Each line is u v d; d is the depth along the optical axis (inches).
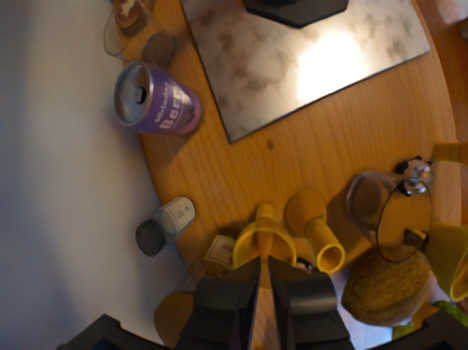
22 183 3.37
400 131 7.06
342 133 8.00
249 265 4.03
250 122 8.65
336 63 7.22
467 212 28.14
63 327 3.21
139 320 6.34
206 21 8.43
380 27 6.20
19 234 2.89
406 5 5.37
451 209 6.29
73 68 6.37
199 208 10.40
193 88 9.55
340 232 8.61
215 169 9.85
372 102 7.34
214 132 9.59
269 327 10.48
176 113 6.67
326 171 8.45
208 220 10.36
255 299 3.67
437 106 6.04
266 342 10.74
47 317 2.85
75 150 6.00
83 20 7.16
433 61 5.69
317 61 7.45
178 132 8.15
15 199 3.01
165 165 10.60
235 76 8.51
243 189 9.62
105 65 8.92
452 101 27.18
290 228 9.27
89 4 7.69
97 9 8.50
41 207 3.94
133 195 9.06
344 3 6.28
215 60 8.63
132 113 5.38
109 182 7.61
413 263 5.06
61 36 5.56
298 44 7.55
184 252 11.14
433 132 6.35
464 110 25.63
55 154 4.95
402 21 5.69
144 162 10.88
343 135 8.00
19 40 3.21
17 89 3.35
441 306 5.60
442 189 6.46
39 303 2.79
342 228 8.56
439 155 6.02
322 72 7.47
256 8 7.42
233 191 9.77
